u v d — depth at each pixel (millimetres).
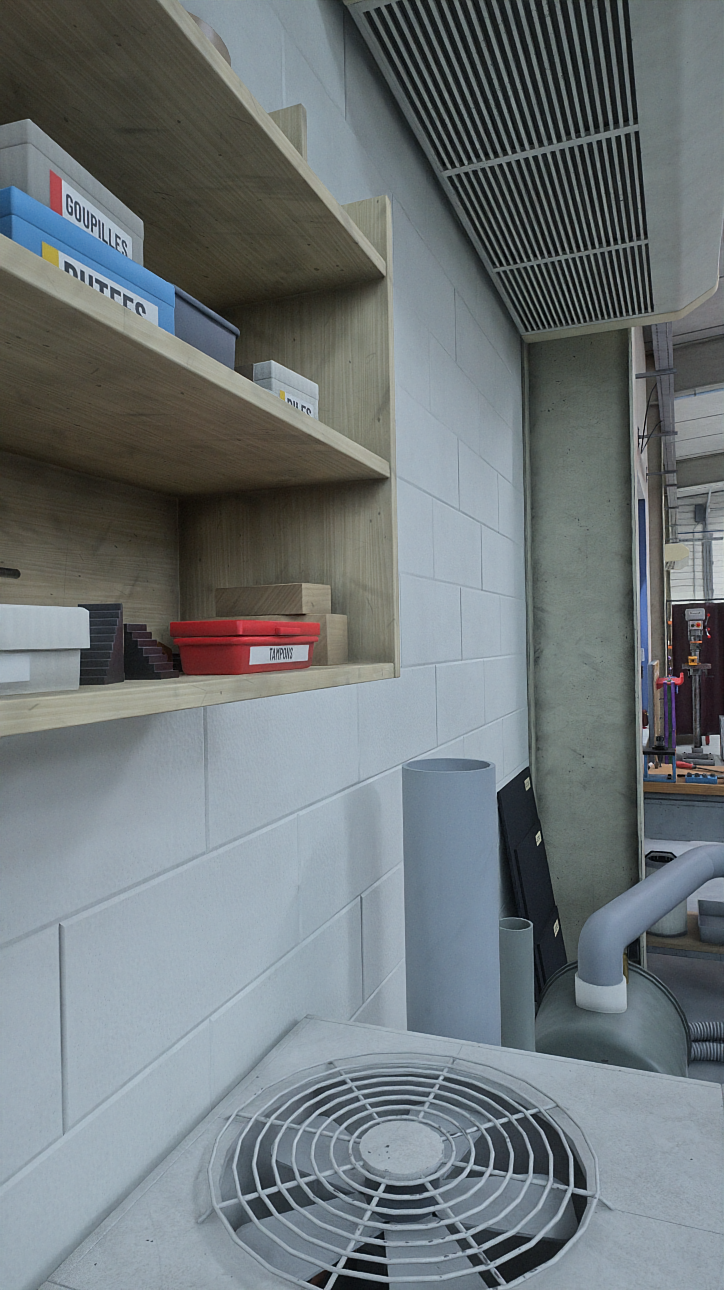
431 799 1266
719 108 1738
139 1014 856
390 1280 672
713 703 9820
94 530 791
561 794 3079
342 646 808
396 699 1646
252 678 555
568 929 3073
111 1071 813
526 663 3040
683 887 2364
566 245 2234
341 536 848
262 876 1110
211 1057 986
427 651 1854
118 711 422
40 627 399
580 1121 908
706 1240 726
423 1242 712
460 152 1798
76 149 605
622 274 2447
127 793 843
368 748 1494
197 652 591
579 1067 1022
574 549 3054
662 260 2335
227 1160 949
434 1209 755
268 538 881
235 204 685
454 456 2108
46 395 535
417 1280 672
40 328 422
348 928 1390
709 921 3505
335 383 850
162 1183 817
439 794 1261
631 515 2977
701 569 17633
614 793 3007
